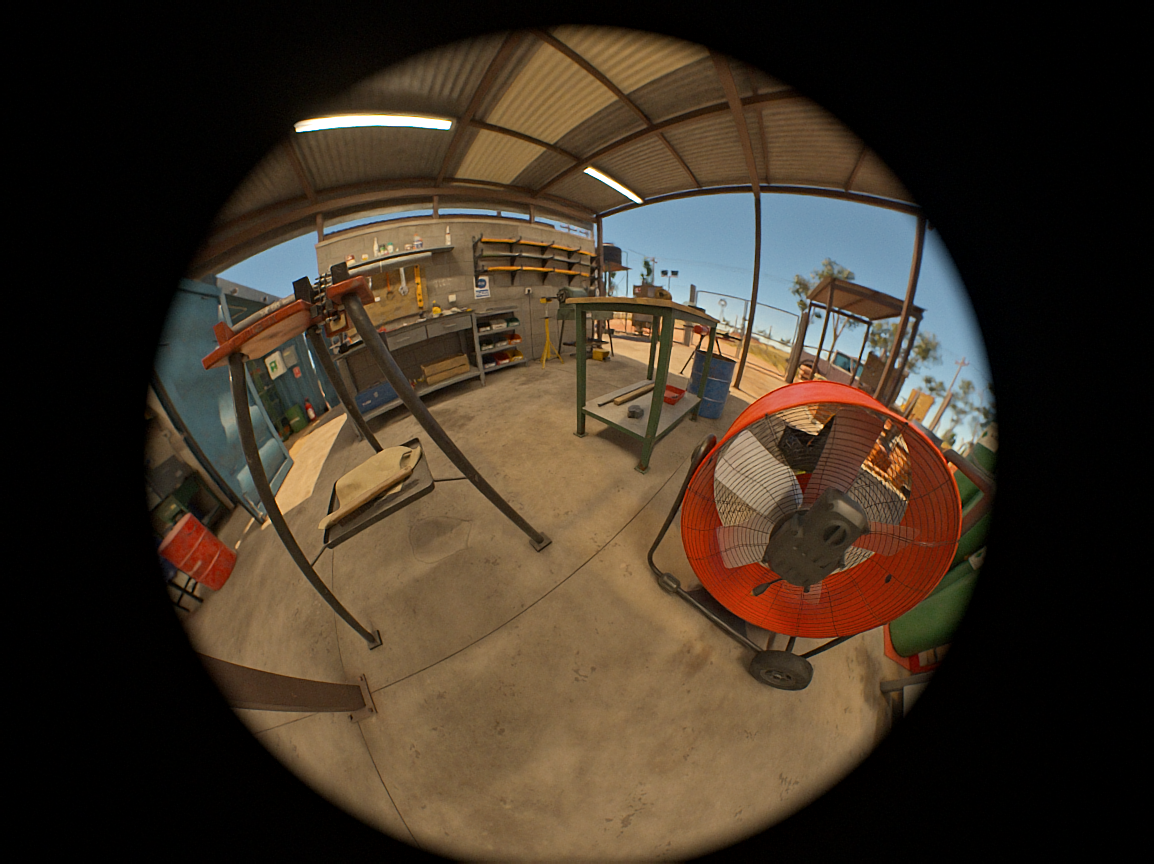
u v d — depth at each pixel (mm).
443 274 1659
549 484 1028
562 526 835
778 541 261
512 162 849
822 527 173
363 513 370
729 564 479
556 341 3309
